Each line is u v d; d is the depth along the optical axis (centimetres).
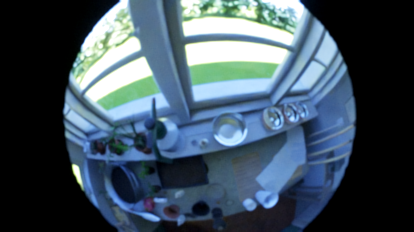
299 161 53.0
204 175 49.7
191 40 21.4
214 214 36.7
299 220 58.4
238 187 49.8
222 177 52.6
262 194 40.6
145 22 9.9
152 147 24.3
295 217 75.6
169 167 50.5
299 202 92.5
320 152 49.6
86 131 40.1
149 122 26.7
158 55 17.9
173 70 23.1
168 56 19.0
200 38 21.4
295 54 26.6
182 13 14.2
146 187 47.4
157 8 8.2
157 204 43.3
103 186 49.3
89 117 25.5
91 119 27.0
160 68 21.3
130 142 48.2
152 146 24.5
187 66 29.6
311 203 79.8
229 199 47.1
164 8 11.1
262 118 52.1
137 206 39.7
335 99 44.9
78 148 31.4
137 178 46.6
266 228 79.9
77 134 28.8
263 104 55.5
